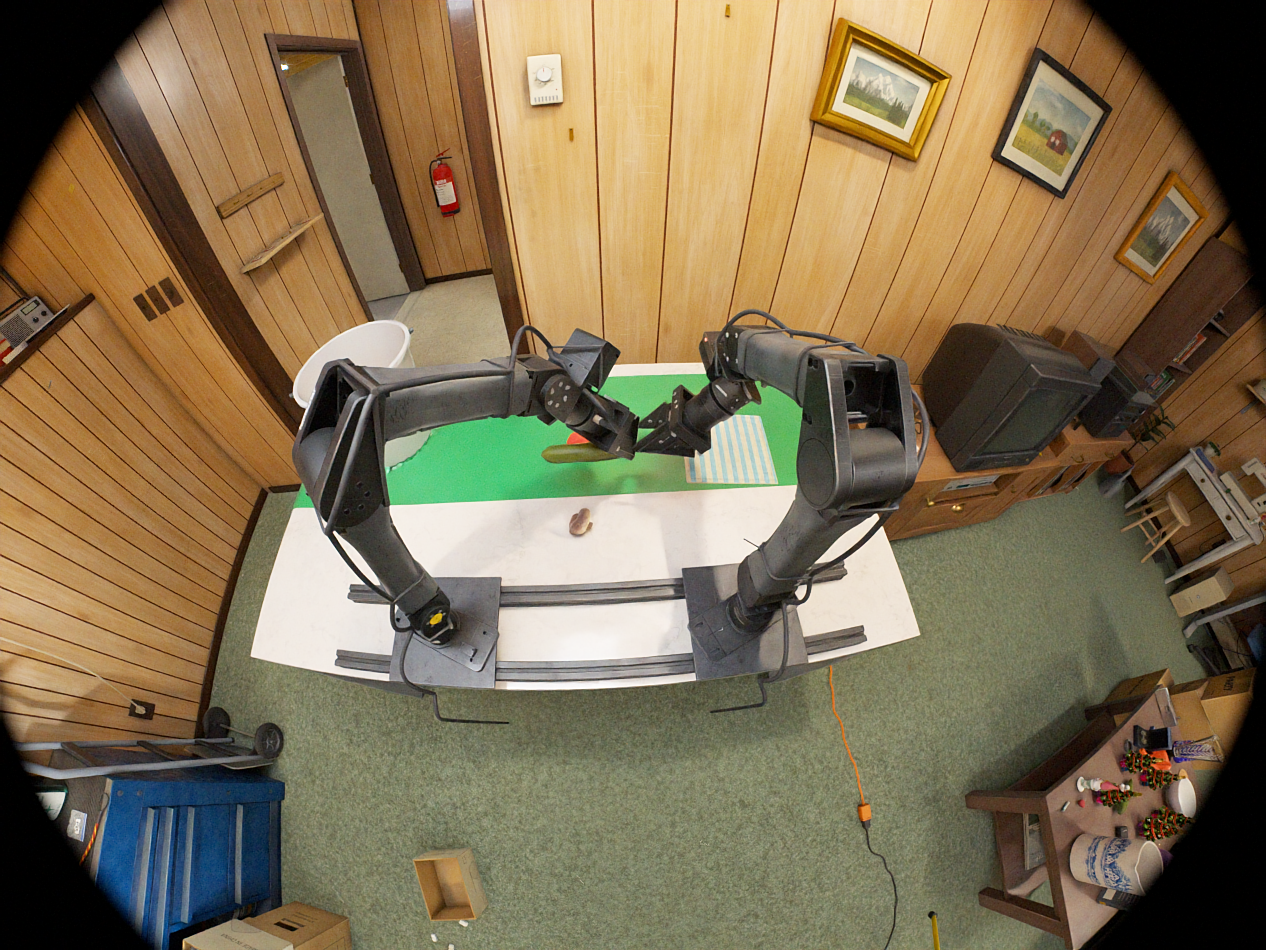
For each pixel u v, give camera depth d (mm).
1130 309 924
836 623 607
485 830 921
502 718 1152
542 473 794
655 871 858
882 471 259
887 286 1057
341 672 543
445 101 1738
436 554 686
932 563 1453
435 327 2491
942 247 908
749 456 818
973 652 1196
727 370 499
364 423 237
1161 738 438
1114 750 524
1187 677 781
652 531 719
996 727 990
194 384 1009
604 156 744
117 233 458
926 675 1173
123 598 705
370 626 597
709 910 764
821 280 1053
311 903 631
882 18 396
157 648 814
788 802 970
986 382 878
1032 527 1529
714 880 829
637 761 1080
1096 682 968
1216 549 876
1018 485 1209
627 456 664
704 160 761
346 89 1396
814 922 691
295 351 1428
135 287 612
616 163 762
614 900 796
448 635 535
